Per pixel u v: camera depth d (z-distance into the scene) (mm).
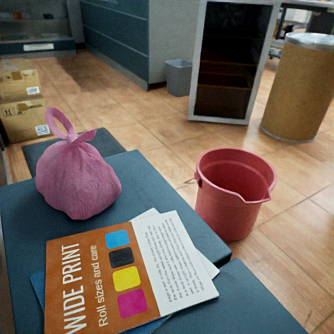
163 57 2364
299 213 1247
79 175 522
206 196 1009
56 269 459
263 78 3031
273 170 1015
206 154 1101
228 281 467
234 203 926
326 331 823
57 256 480
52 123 546
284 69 1643
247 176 1165
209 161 1148
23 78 1497
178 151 1643
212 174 1194
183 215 593
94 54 3480
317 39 1552
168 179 1408
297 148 1750
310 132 1772
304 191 1384
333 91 1617
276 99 1753
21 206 590
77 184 518
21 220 557
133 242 514
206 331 398
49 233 533
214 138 1804
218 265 513
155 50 2283
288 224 1185
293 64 1575
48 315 396
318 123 1751
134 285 442
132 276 455
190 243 519
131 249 500
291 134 1780
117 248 500
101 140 1696
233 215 984
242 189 1217
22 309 411
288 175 1494
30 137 1646
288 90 1655
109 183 567
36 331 387
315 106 1644
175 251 502
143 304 417
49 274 450
